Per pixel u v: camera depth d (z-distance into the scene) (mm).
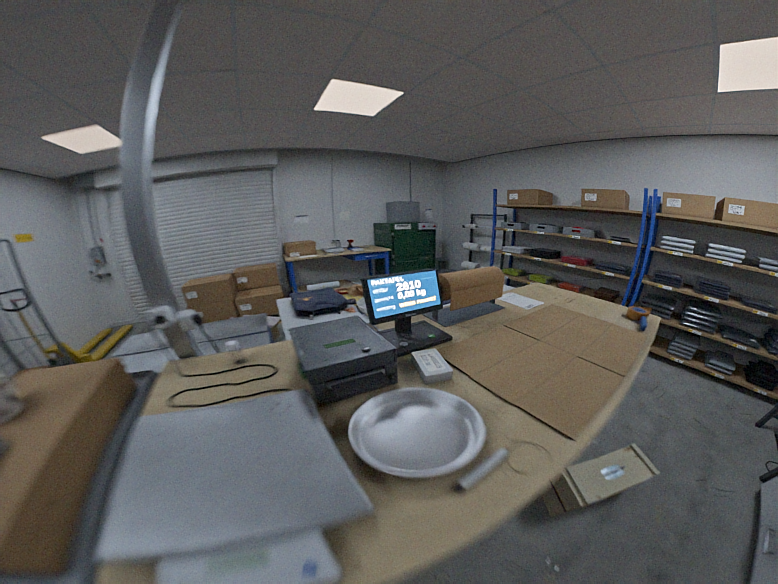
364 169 3389
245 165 2341
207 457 234
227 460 240
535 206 2330
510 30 484
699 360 1166
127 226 396
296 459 271
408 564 120
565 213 2455
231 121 1370
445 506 218
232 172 2460
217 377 519
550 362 587
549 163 2361
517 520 510
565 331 761
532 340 721
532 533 428
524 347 682
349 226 3655
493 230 2952
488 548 395
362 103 1446
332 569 99
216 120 1272
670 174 1266
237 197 2633
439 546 147
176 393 415
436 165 3962
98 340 1612
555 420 373
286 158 2757
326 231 3504
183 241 2436
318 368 427
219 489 181
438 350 697
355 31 548
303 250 2970
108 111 565
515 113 1503
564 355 612
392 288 700
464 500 227
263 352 674
